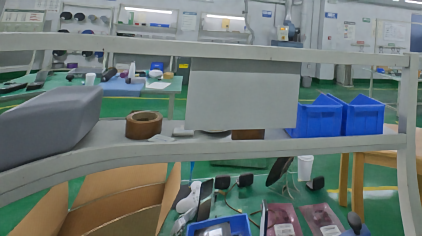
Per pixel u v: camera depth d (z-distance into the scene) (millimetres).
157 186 1156
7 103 4710
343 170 2538
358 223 961
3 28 5625
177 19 6942
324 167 3140
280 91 822
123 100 4805
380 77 8673
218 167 2942
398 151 926
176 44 717
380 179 3010
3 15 5634
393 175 3129
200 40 7076
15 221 2478
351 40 8440
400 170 914
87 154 644
